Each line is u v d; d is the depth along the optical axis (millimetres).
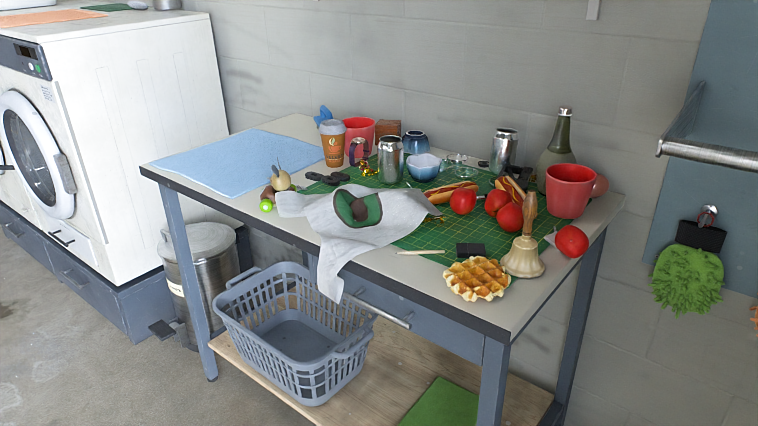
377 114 1658
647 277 1293
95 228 1844
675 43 1065
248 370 1685
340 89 1721
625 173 1230
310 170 1420
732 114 1033
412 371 1664
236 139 1644
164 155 1943
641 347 1377
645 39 1097
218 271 1888
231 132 2233
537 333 1584
